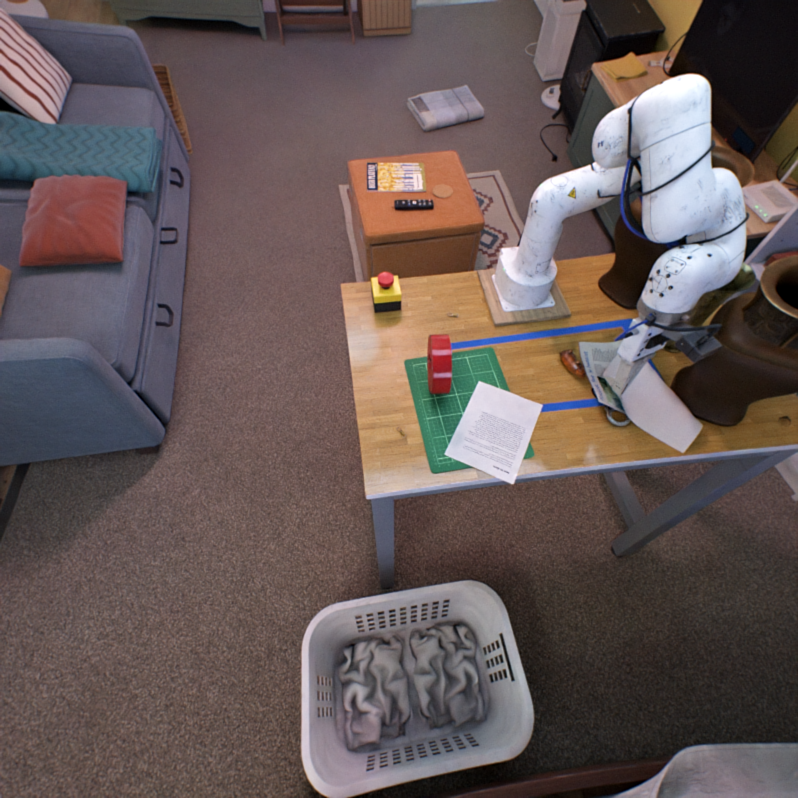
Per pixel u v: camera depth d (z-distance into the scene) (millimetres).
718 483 1209
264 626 1596
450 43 3850
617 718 1497
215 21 3872
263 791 1395
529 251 1073
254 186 2896
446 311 1190
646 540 1578
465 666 1499
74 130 2190
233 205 2795
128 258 1898
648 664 1572
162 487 1853
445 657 1542
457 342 1134
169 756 1436
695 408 1018
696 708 1523
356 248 2626
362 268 2411
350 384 2135
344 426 2013
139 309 1846
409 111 3375
